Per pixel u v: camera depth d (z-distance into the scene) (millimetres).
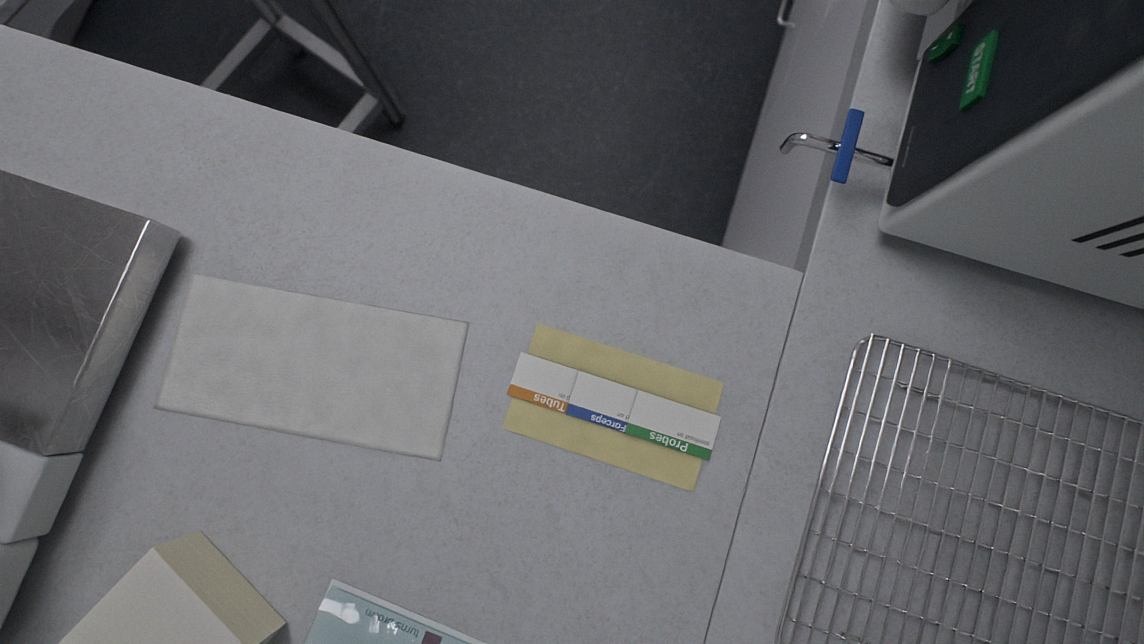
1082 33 264
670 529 447
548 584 441
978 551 442
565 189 1436
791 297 475
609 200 1430
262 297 479
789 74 1141
